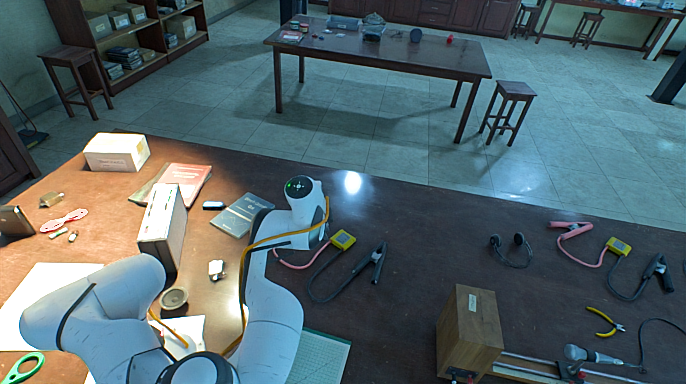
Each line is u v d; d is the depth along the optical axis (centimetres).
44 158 297.3
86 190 146.3
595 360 93.3
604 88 549.9
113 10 411.4
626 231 157.0
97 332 63.2
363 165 331.3
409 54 345.6
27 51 327.3
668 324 121.4
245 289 74.1
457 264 133.5
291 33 350.7
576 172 355.3
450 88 494.1
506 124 393.0
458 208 158.8
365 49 345.3
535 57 642.5
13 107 324.4
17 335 98.9
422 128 397.2
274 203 150.5
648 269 137.2
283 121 381.2
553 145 394.1
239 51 531.2
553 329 115.8
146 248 109.9
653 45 679.2
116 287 70.6
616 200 324.6
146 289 74.1
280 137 355.9
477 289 98.1
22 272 114.4
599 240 150.9
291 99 423.5
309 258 129.4
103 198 143.6
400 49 355.0
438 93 476.9
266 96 423.7
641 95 540.8
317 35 366.0
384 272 127.6
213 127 359.1
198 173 157.3
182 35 505.2
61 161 296.2
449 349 92.7
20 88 327.3
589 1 654.1
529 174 344.8
